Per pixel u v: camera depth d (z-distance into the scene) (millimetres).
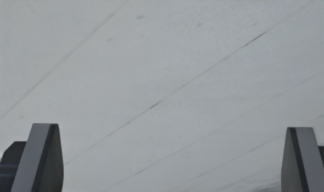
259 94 712
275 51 605
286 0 492
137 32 498
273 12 508
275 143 991
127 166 895
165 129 768
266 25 529
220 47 554
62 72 542
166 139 808
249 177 1228
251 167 1115
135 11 466
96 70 551
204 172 1050
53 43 472
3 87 528
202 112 734
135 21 480
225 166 1071
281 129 893
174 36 517
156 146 829
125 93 614
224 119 775
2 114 584
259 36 547
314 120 911
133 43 515
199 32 518
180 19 491
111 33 491
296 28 564
